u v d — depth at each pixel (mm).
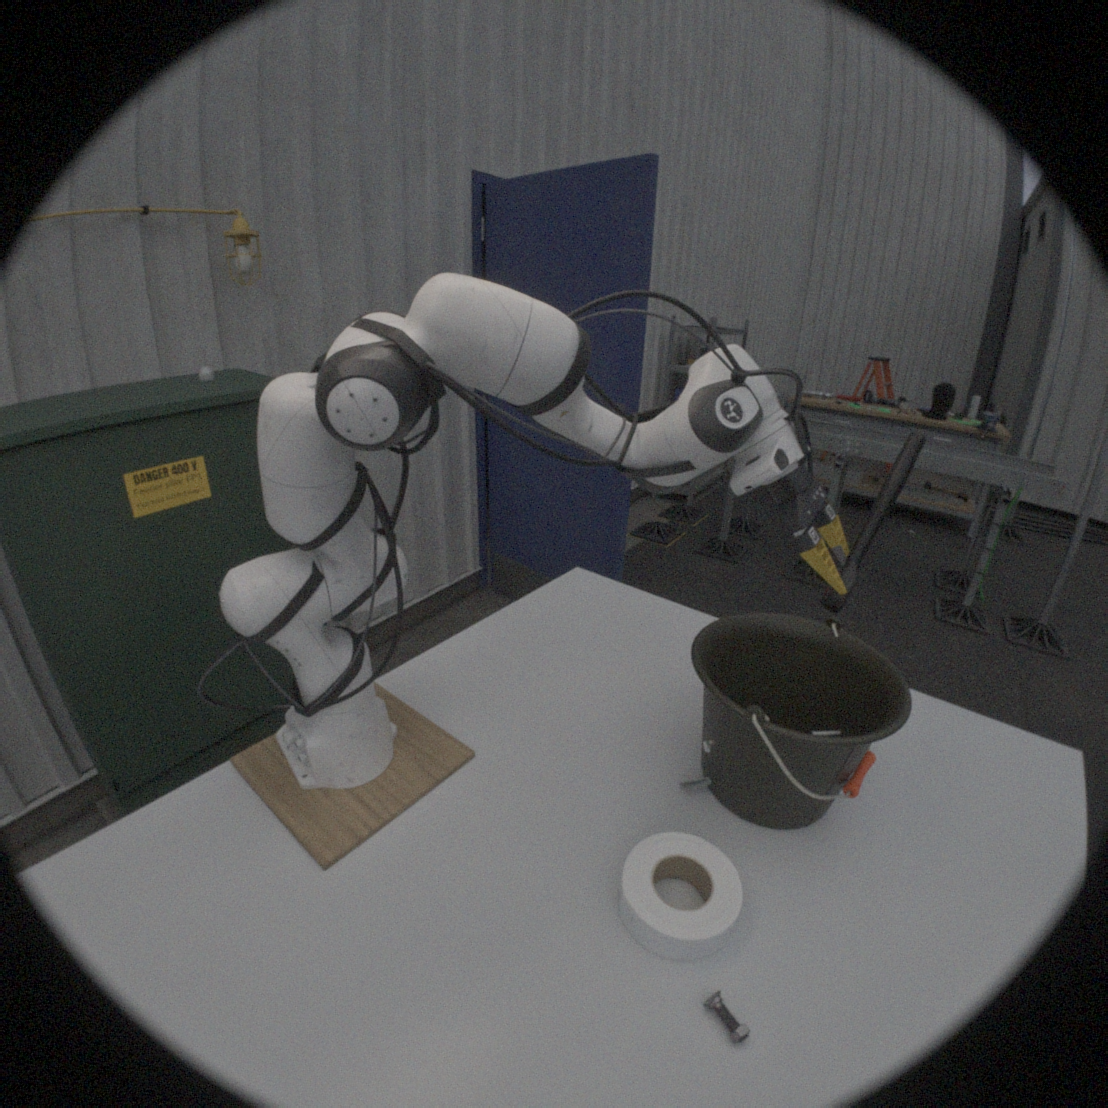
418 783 853
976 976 563
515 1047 530
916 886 700
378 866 729
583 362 566
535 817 819
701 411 619
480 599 3027
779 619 930
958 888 690
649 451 696
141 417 1171
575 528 2521
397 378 496
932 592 3263
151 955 572
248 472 1457
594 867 743
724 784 819
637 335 1997
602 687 1110
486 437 6681
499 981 596
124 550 1232
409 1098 473
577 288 2122
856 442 3051
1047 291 4175
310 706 769
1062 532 4379
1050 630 2688
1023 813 801
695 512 4319
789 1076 491
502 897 697
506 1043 533
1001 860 723
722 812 833
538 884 717
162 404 1203
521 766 912
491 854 757
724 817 824
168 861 699
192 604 1415
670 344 4183
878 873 724
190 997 535
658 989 591
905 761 927
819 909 679
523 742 963
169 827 752
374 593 704
